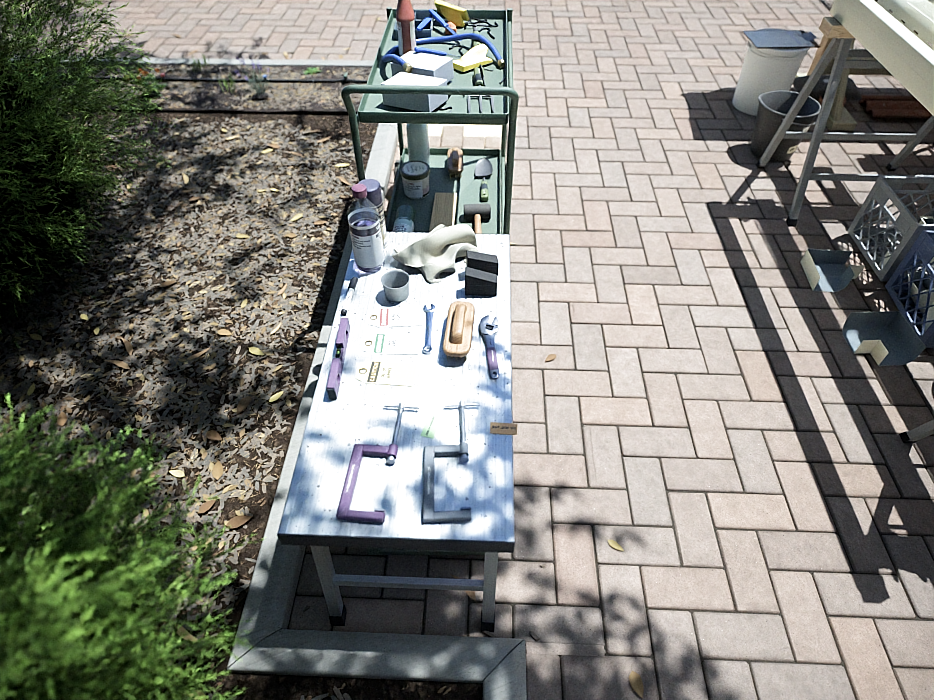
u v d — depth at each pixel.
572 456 1.855
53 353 2.090
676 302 2.316
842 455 1.854
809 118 2.787
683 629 1.514
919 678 1.439
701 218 2.680
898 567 1.619
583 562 1.632
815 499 1.755
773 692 1.419
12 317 2.212
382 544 1.171
